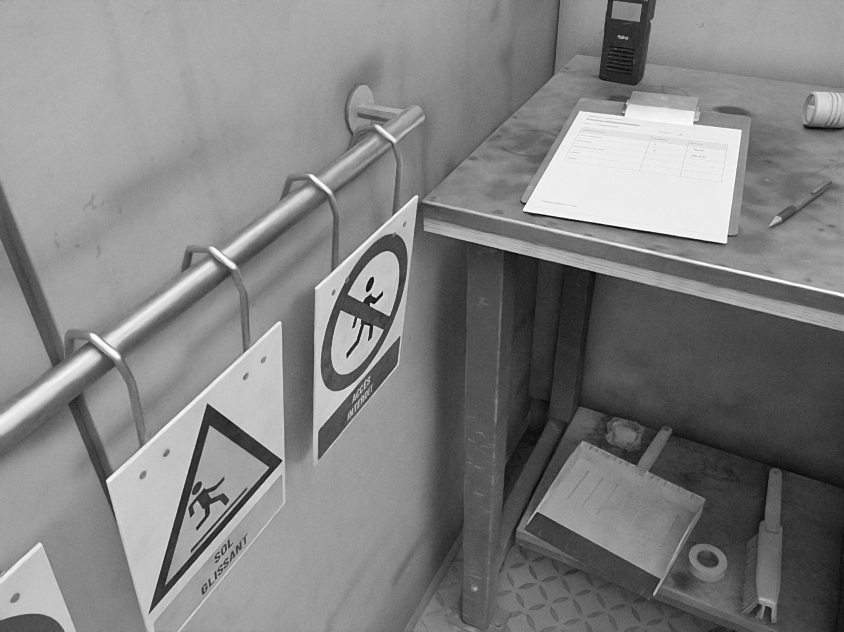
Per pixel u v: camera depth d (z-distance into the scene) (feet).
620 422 4.947
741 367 4.710
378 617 4.007
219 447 1.896
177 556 1.912
